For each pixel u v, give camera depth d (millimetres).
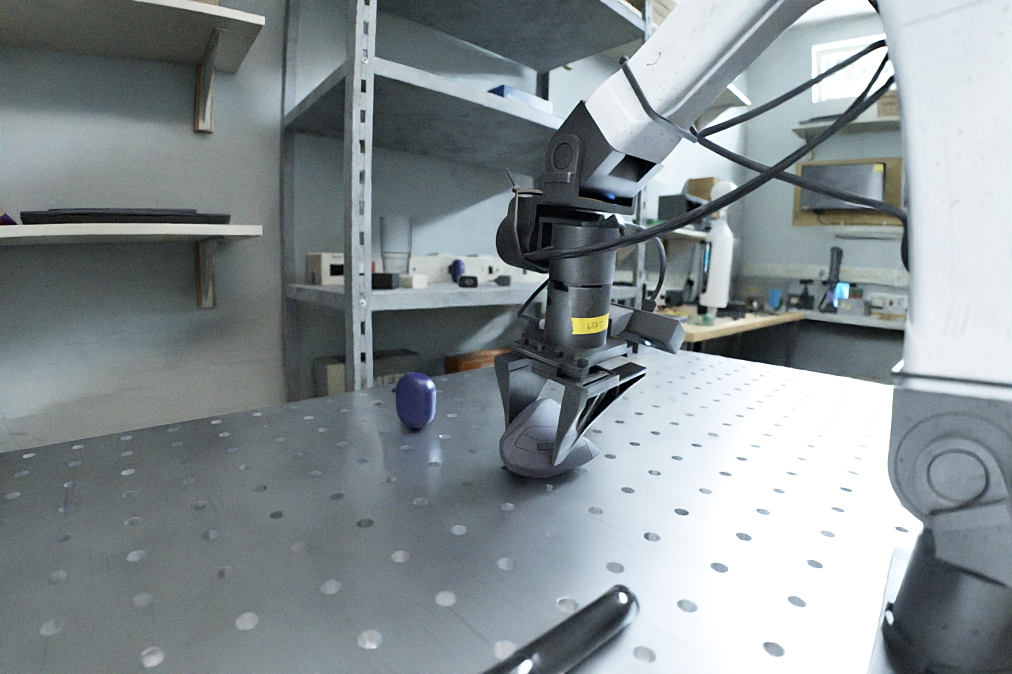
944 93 156
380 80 713
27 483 327
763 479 400
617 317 426
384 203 1226
